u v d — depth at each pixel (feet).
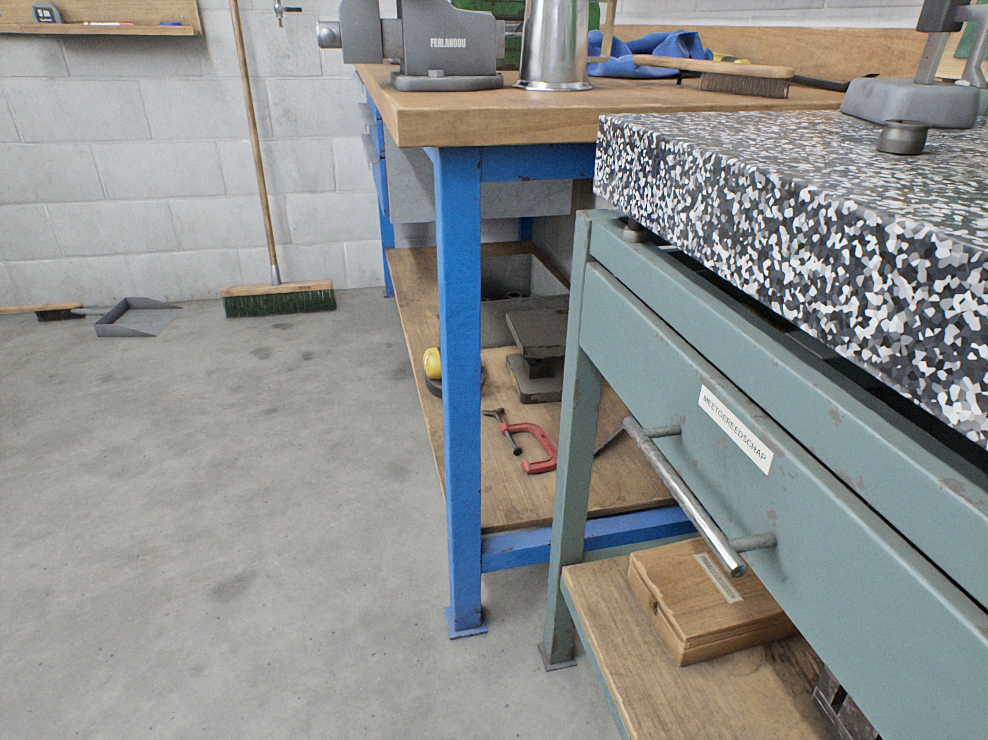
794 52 3.319
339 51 7.046
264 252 7.930
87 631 3.678
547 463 4.015
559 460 2.902
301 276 8.193
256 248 7.889
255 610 3.823
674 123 1.869
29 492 4.742
